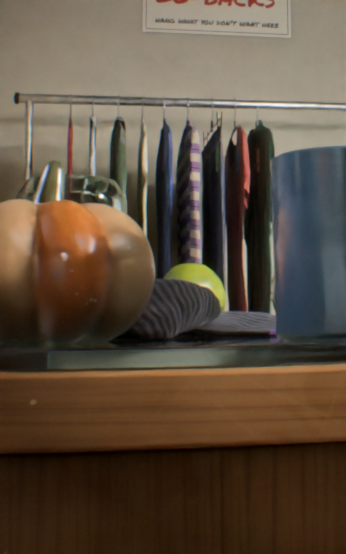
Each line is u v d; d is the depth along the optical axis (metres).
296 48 3.345
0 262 0.485
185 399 0.419
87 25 3.192
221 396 0.423
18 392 0.404
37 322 0.500
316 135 3.314
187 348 0.899
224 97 3.261
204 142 3.011
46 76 3.136
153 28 3.238
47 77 3.137
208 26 3.283
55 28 3.167
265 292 2.713
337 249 0.484
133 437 0.411
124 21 3.223
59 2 3.183
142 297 0.528
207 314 0.638
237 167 2.761
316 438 0.430
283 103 2.932
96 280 0.499
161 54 3.234
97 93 3.166
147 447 0.413
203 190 3.020
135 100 2.830
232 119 3.256
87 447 0.407
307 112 3.319
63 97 2.785
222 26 3.294
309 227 0.490
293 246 0.496
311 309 0.485
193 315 0.619
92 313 0.502
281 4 3.354
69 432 0.406
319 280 0.485
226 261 3.179
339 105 2.971
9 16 3.138
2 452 0.399
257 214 2.851
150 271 0.532
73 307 0.493
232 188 2.873
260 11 3.333
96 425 0.409
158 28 3.242
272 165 0.519
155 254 3.130
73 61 3.164
